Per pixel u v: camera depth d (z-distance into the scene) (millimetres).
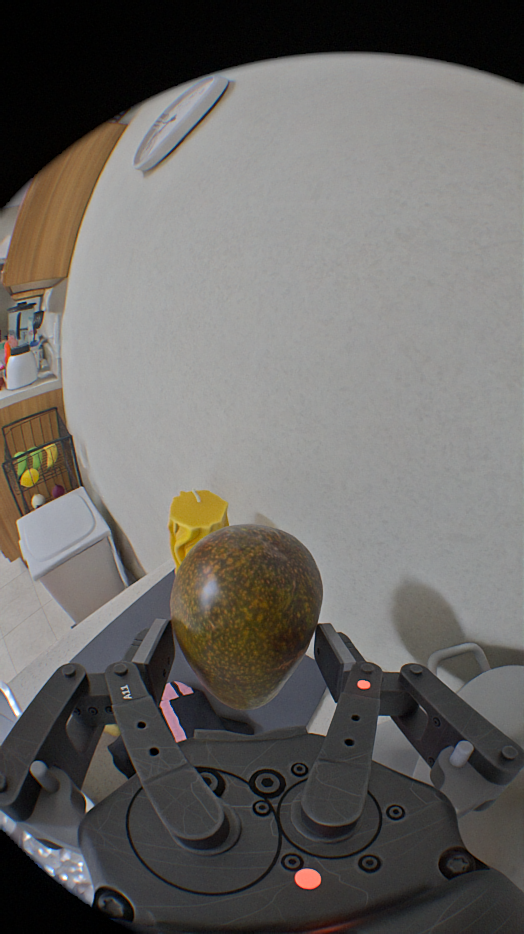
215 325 212
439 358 154
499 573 203
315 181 104
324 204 117
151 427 342
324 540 273
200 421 281
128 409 361
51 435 672
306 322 179
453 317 137
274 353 203
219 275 182
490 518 188
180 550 227
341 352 180
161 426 326
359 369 181
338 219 123
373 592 276
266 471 267
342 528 256
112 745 121
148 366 287
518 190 62
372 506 230
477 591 220
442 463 187
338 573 286
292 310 177
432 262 121
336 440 217
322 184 105
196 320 219
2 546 544
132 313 258
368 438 204
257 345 206
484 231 94
